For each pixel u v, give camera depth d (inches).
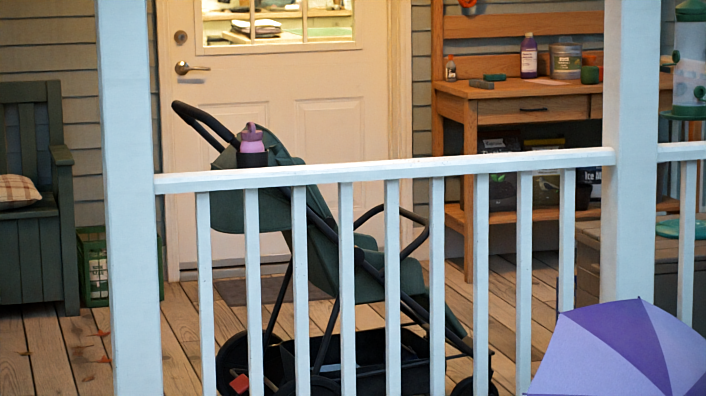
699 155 160.56
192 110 159.35
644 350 144.42
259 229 159.95
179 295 240.31
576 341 143.91
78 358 205.67
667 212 269.57
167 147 244.79
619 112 156.15
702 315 169.47
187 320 224.87
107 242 146.35
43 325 223.29
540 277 248.62
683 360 145.98
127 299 144.76
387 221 152.72
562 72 254.24
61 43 238.54
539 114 242.95
